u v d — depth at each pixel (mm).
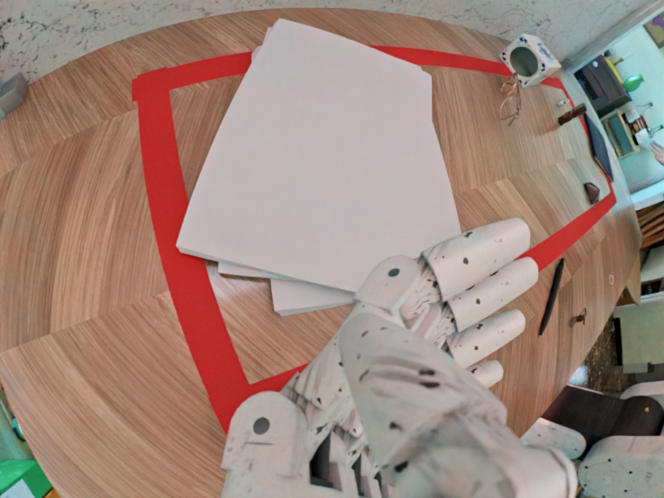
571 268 416
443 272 68
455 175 358
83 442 167
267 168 253
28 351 166
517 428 315
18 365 155
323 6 362
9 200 181
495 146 402
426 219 292
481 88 432
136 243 231
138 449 188
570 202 457
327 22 357
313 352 261
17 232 182
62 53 204
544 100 525
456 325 83
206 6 282
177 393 216
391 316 65
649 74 869
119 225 228
